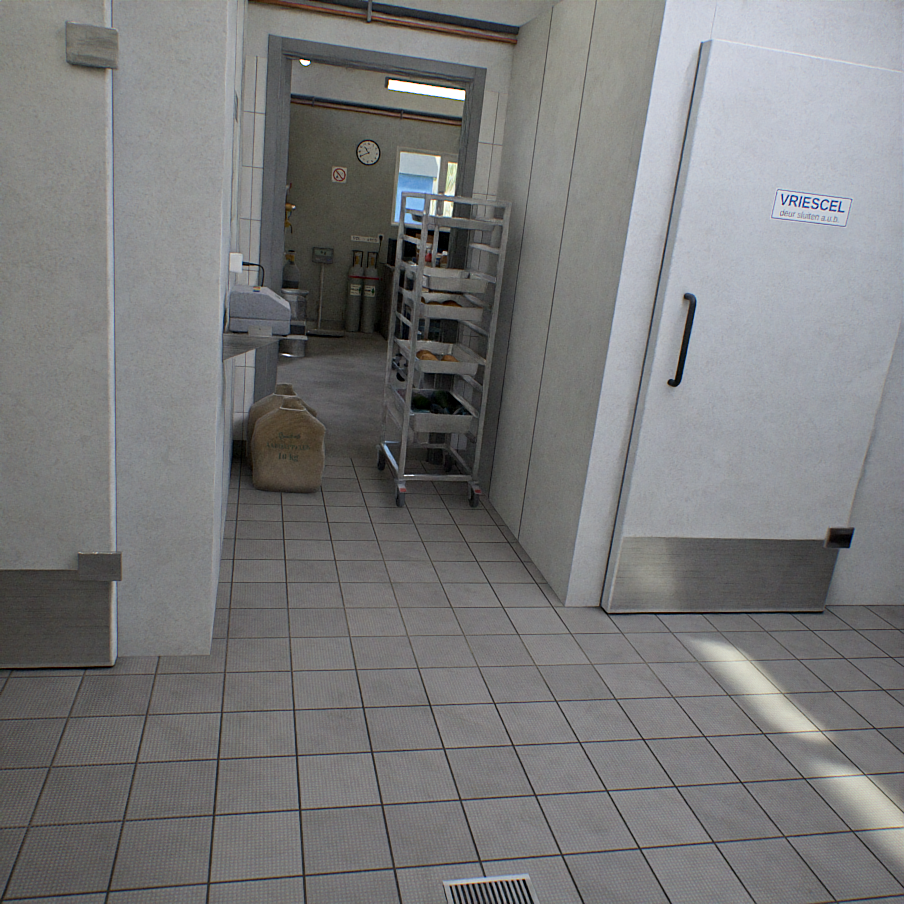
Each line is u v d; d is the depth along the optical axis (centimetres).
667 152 267.6
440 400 435.0
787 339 289.7
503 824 198.6
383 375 683.6
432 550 350.5
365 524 370.1
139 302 219.1
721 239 272.8
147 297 219.1
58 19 189.5
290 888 173.7
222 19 203.0
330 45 388.8
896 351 309.7
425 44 399.0
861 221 281.7
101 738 212.6
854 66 264.3
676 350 281.8
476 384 401.4
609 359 285.7
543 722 240.4
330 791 203.0
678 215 268.2
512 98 406.8
